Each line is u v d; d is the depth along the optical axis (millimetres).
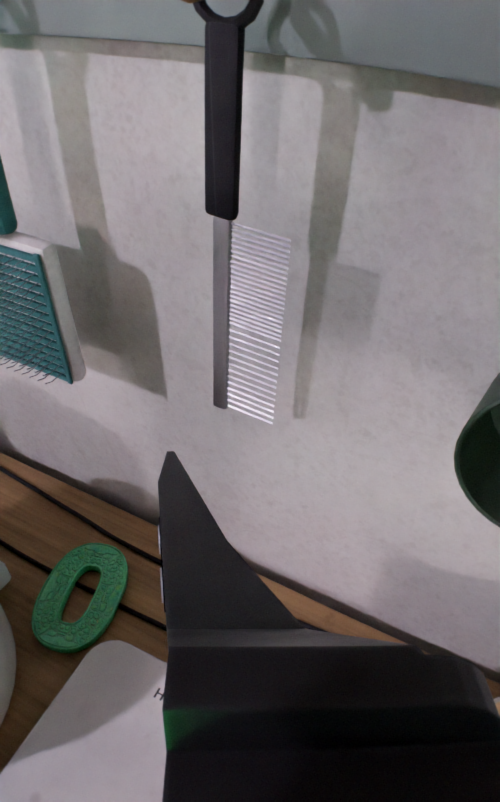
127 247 336
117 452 479
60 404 476
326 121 240
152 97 271
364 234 262
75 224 345
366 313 286
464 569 363
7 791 324
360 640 57
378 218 255
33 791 325
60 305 321
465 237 242
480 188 227
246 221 288
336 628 422
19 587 445
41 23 253
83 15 241
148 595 441
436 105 217
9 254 306
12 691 381
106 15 236
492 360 269
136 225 323
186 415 405
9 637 392
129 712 362
